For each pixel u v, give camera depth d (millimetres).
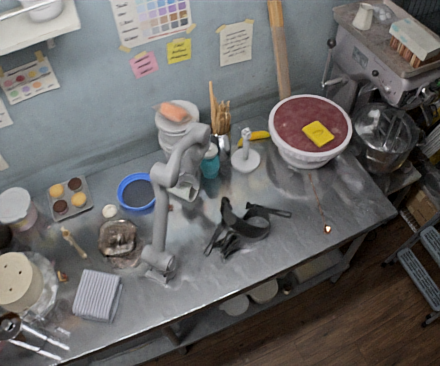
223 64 1662
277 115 1649
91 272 1323
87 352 1210
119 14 1266
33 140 1493
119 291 1330
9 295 1212
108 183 1643
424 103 1487
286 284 1873
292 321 2159
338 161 1715
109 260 1426
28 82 1287
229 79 1754
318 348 2058
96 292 1280
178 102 1590
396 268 2346
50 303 1306
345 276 2324
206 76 1677
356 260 2388
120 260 1427
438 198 2206
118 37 1336
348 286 2284
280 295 1963
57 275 1381
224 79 1740
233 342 2087
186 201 1590
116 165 1704
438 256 1849
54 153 1601
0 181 1562
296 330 2126
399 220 2559
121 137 1721
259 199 1596
